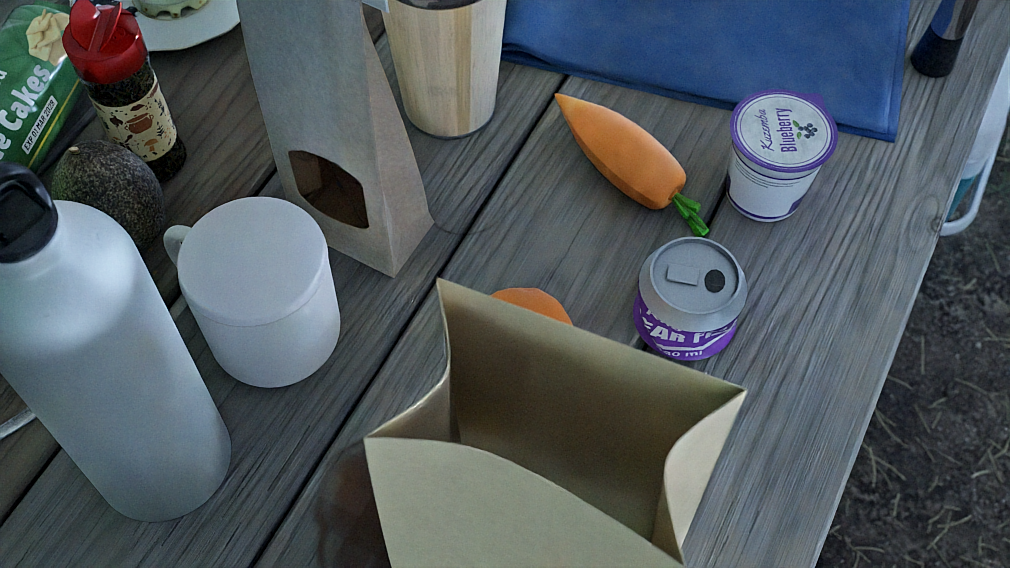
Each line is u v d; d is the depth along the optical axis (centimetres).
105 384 51.7
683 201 75.0
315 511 65.9
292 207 65.4
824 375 70.5
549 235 76.1
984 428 149.3
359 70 58.1
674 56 83.6
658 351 70.5
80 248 48.3
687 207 75.2
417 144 80.2
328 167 76.9
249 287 62.2
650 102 82.2
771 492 66.5
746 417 69.0
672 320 67.2
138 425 55.8
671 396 42.5
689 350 69.8
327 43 57.7
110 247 49.4
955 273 162.0
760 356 71.3
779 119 72.7
